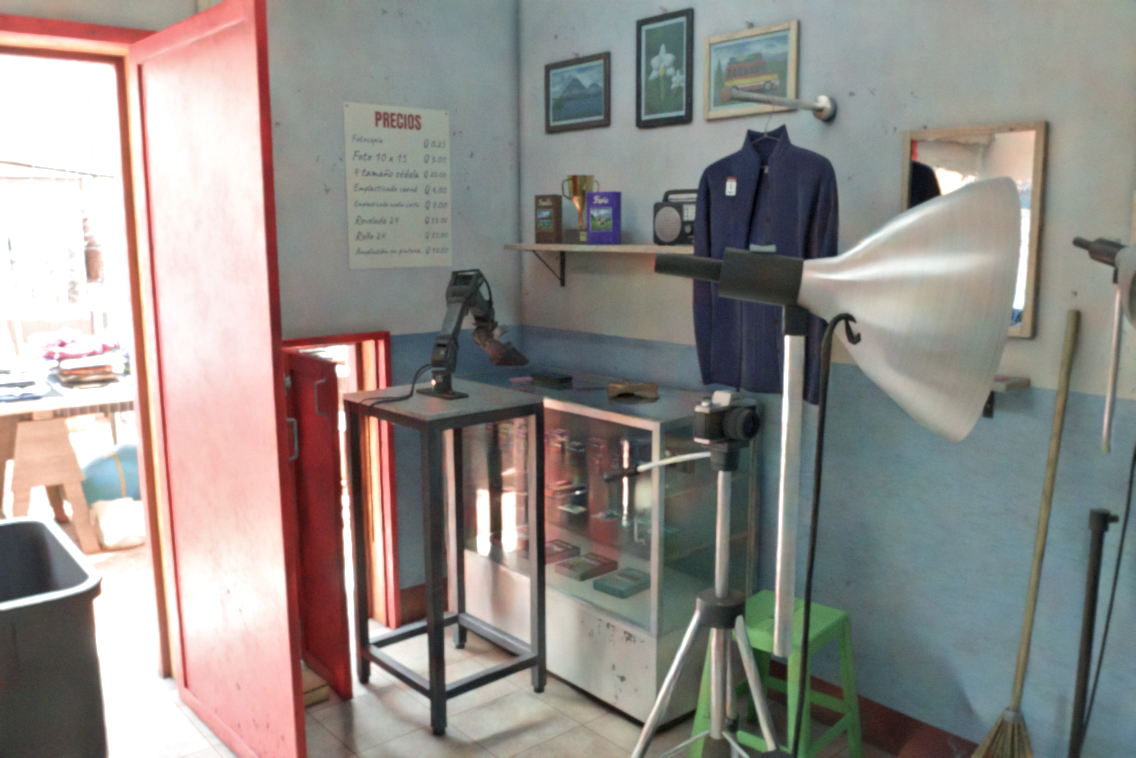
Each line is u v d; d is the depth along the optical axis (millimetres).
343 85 3119
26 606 1514
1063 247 2132
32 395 4049
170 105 2465
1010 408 2271
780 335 2425
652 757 2634
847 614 2519
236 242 2244
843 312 858
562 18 3349
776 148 2377
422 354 3452
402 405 2721
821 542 2745
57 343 4312
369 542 3540
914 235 815
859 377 2588
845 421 2637
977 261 765
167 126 2496
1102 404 2105
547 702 2948
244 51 2101
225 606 2577
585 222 3378
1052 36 2098
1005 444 2291
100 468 4640
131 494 4704
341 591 2880
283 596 2248
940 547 2455
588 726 2803
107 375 4238
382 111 3223
